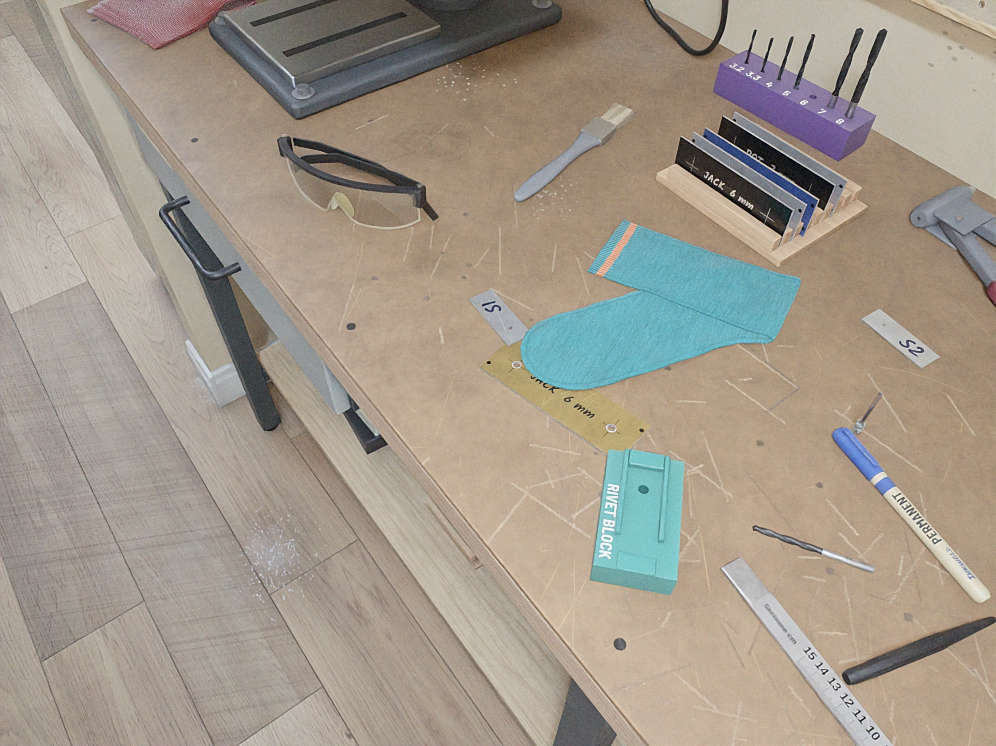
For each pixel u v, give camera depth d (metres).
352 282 0.635
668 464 0.494
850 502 0.508
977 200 0.711
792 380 0.573
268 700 1.276
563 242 0.668
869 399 0.562
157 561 1.431
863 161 0.747
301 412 1.407
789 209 0.626
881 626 0.455
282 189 0.711
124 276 1.912
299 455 1.582
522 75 0.840
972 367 0.582
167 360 1.741
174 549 1.447
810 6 0.791
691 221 0.687
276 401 1.670
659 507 0.480
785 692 0.430
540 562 0.480
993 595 0.467
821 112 0.740
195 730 1.244
